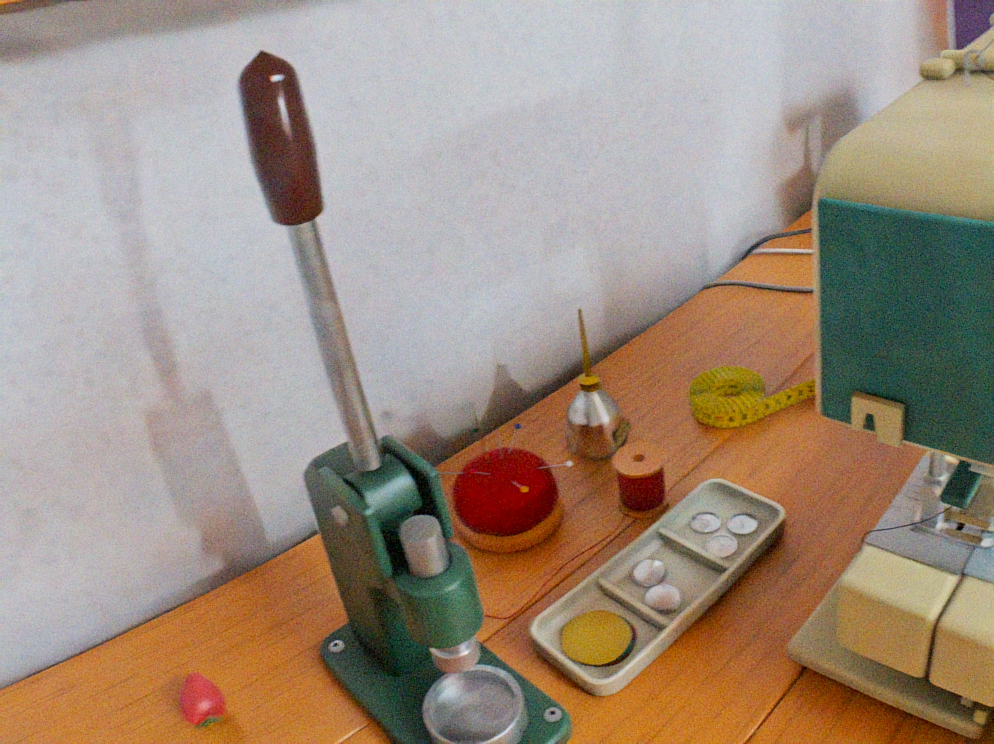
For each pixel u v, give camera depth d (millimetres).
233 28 441
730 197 810
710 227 785
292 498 451
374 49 511
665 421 540
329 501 285
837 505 422
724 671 313
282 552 442
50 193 362
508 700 290
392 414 512
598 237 665
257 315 445
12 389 336
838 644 302
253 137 271
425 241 537
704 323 676
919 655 250
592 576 377
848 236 256
